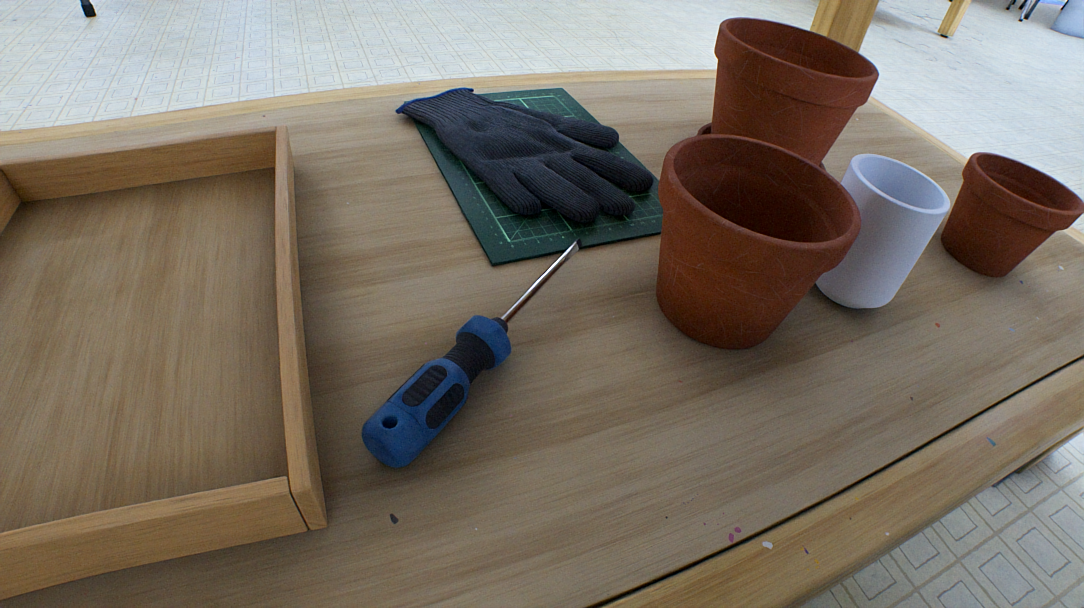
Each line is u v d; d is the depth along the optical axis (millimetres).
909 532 286
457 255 402
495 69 1300
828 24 741
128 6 1506
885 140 664
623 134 569
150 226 381
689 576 251
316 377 311
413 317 354
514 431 301
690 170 369
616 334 362
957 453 315
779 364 357
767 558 260
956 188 593
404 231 416
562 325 363
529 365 336
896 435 321
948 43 2362
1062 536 543
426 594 232
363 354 328
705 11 1980
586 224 441
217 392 288
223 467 257
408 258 394
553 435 302
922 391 351
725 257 299
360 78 1199
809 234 359
